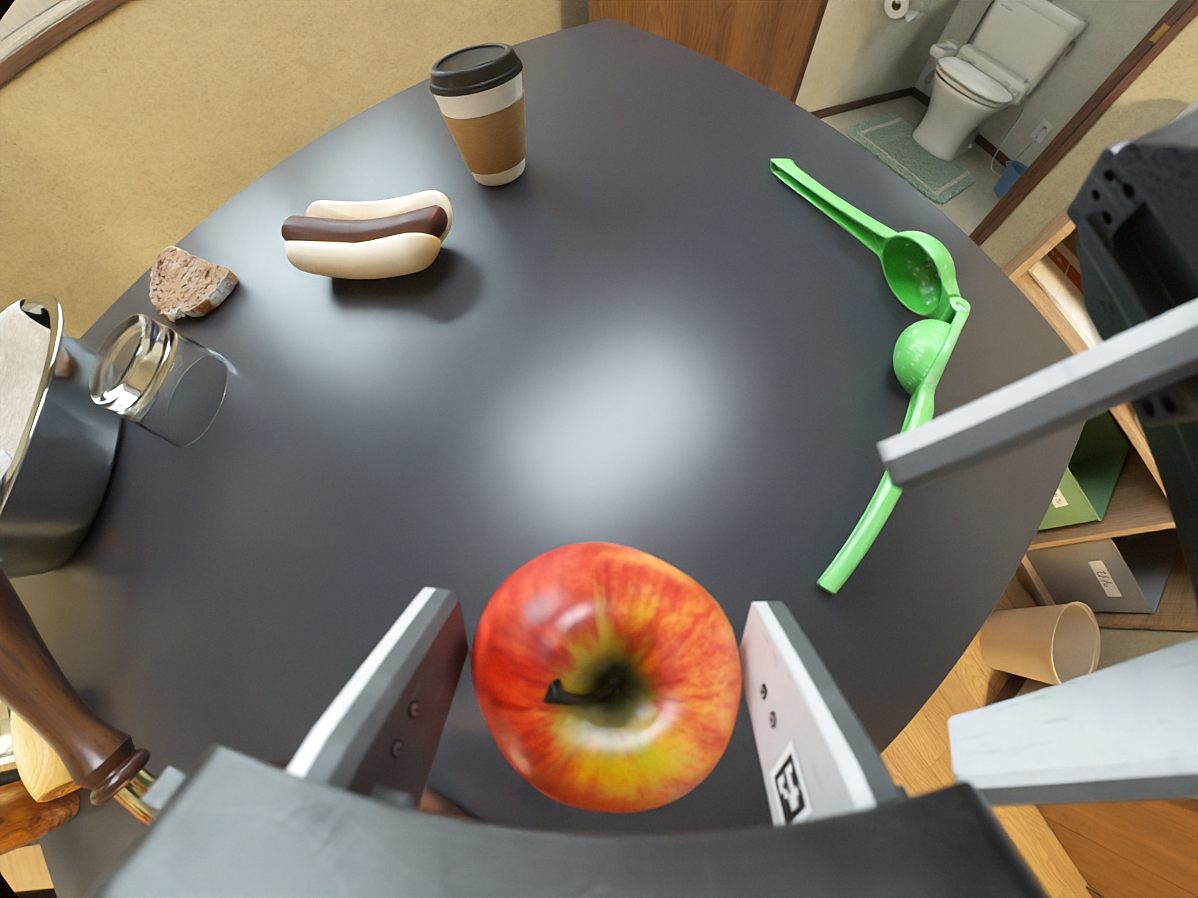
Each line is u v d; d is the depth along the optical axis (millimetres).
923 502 221
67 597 192
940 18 1231
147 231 481
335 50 488
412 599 207
